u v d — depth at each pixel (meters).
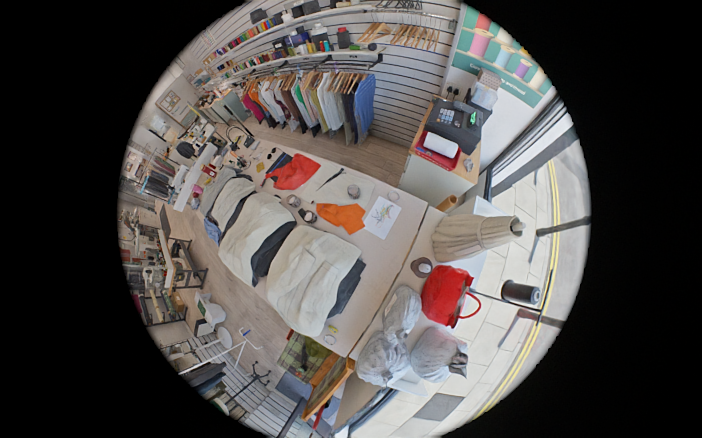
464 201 1.653
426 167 0.886
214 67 1.505
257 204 0.824
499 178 1.288
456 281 0.550
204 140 1.756
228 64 1.373
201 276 1.867
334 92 1.227
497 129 0.872
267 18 0.640
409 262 0.841
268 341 1.456
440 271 0.683
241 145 1.356
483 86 0.583
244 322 1.562
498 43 0.322
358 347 0.724
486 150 1.135
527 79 0.371
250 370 1.304
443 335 0.560
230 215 0.900
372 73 1.162
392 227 0.885
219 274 1.827
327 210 0.932
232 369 1.170
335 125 1.630
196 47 0.927
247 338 1.483
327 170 1.060
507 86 0.523
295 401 1.107
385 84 1.230
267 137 2.502
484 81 0.548
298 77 1.146
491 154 1.128
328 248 0.759
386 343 0.586
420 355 0.549
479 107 0.672
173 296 1.715
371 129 1.915
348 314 0.772
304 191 1.036
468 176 0.733
